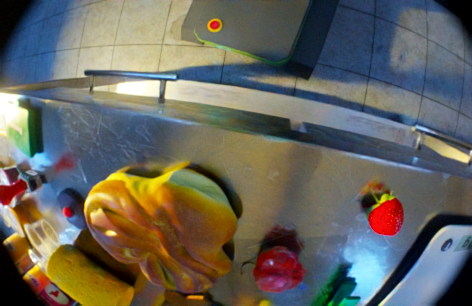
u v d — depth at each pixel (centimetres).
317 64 86.9
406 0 67.7
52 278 19.9
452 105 76.4
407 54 76.5
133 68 101.1
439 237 14.8
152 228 15.9
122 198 16.6
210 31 68.0
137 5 91.4
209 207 16.4
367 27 77.5
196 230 15.9
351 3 75.6
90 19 97.2
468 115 74.6
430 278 16.2
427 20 67.8
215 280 18.7
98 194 17.5
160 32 94.0
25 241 34.6
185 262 16.7
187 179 17.9
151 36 95.2
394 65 79.6
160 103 27.4
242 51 68.9
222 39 68.2
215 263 17.9
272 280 16.1
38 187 23.6
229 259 20.0
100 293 21.0
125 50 99.2
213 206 16.6
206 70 95.7
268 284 16.3
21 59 116.2
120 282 24.9
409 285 16.9
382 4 72.0
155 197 16.2
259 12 63.7
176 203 15.8
